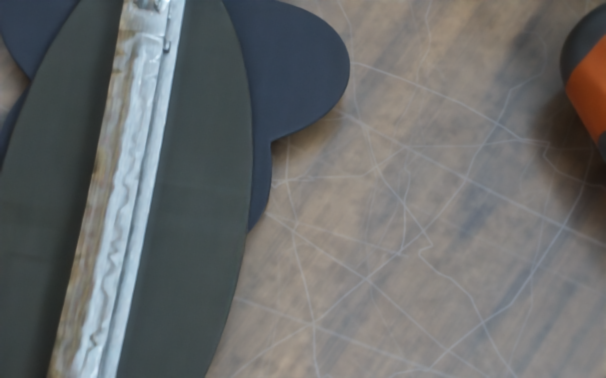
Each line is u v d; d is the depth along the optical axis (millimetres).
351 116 222
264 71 217
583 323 207
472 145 220
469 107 223
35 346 199
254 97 216
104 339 190
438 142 220
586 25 208
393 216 214
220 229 206
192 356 198
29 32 220
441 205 215
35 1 221
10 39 219
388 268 210
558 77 226
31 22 220
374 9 231
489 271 211
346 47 228
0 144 214
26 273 204
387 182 217
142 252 205
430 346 205
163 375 197
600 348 206
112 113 202
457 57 227
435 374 203
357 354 204
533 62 227
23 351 198
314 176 217
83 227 197
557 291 210
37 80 213
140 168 200
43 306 201
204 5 214
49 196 208
